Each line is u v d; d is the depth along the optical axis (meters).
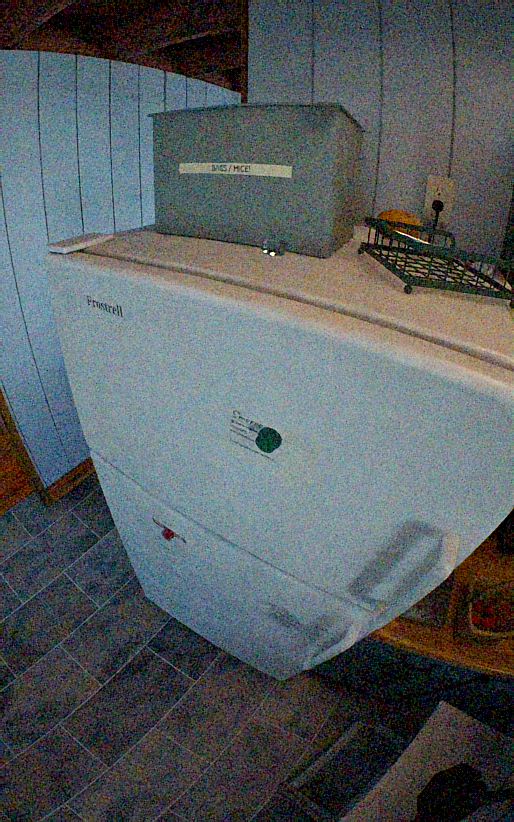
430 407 0.260
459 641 0.496
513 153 0.520
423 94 0.593
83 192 1.490
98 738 0.739
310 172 0.436
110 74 1.300
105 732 0.772
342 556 0.407
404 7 0.478
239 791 0.546
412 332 0.301
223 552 0.605
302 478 0.390
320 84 0.736
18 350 1.477
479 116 0.532
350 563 0.403
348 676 0.841
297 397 0.346
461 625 0.514
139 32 1.042
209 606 0.848
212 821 0.407
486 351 0.259
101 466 0.777
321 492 0.381
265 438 0.378
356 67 0.654
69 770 0.562
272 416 0.378
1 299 1.326
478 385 0.226
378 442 0.307
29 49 0.933
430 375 0.250
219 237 0.566
